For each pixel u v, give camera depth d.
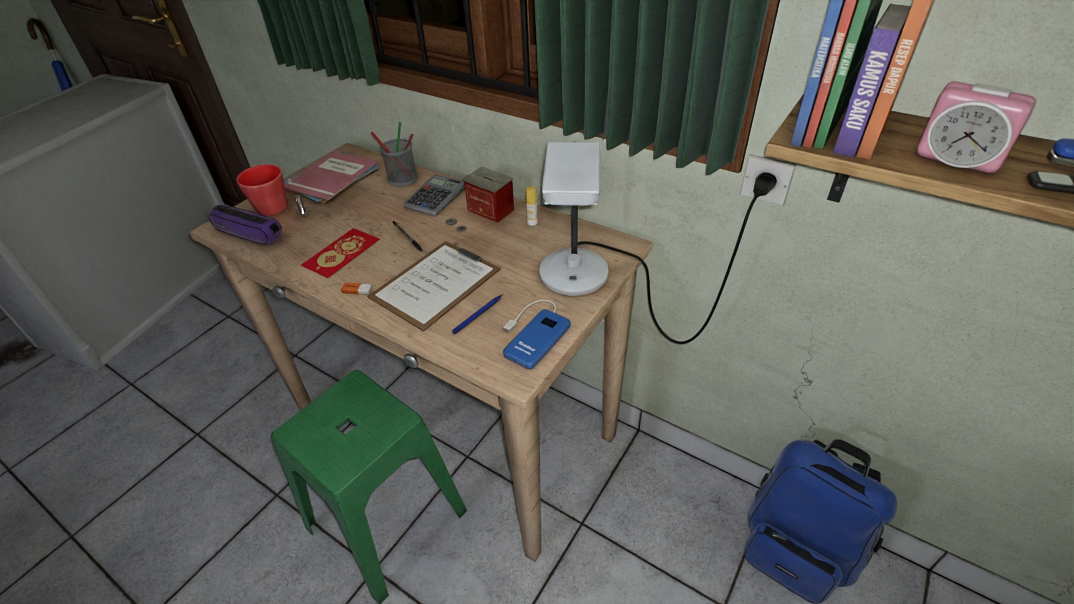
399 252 1.333
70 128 1.868
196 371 2.090
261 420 1.915
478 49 1.340
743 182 1.122
